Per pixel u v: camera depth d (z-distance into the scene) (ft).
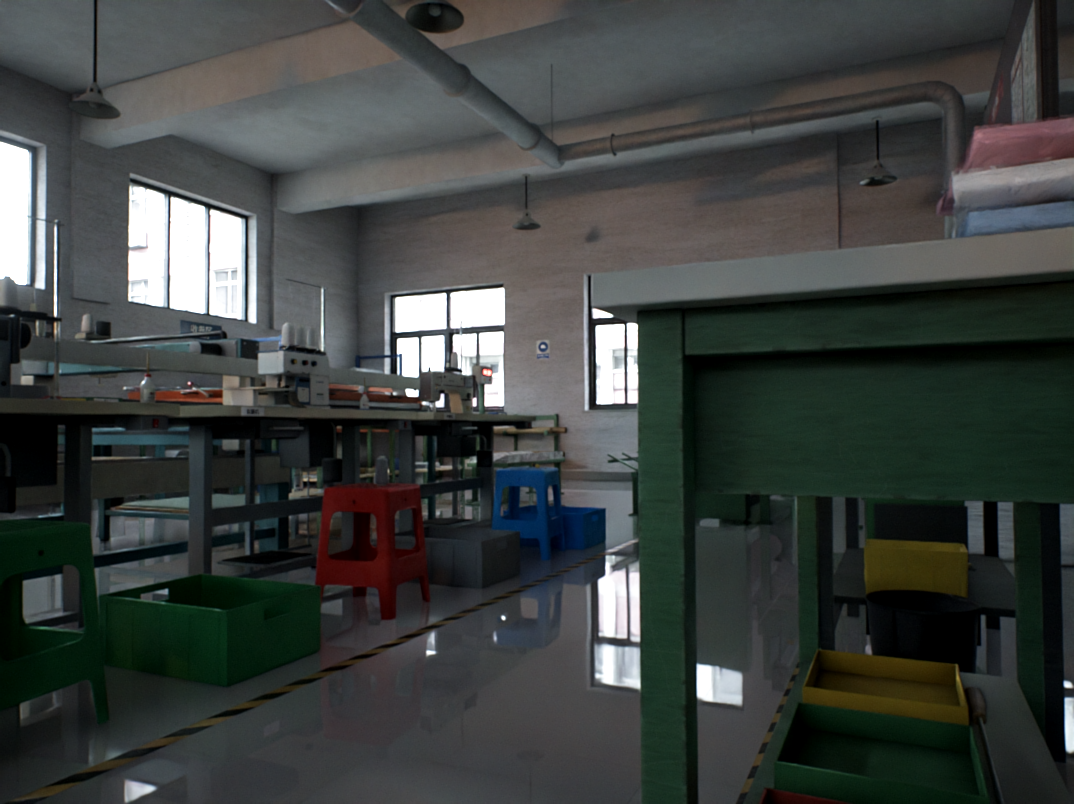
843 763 3.678
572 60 23.324
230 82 22.662
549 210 34.342
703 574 11.675
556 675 6.921
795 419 2.140
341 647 7.856
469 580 10.763
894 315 1.912
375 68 20.604
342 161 31.953
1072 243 1.664
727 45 22.470
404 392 26.661
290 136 29.212
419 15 14.607
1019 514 4.861
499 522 13.304
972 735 3.669
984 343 1.864
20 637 6.192
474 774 4.943
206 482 9.503
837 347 1.967
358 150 30.709
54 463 8.134
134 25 21.184
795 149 29.969
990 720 4.243
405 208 37.598
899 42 22.360
